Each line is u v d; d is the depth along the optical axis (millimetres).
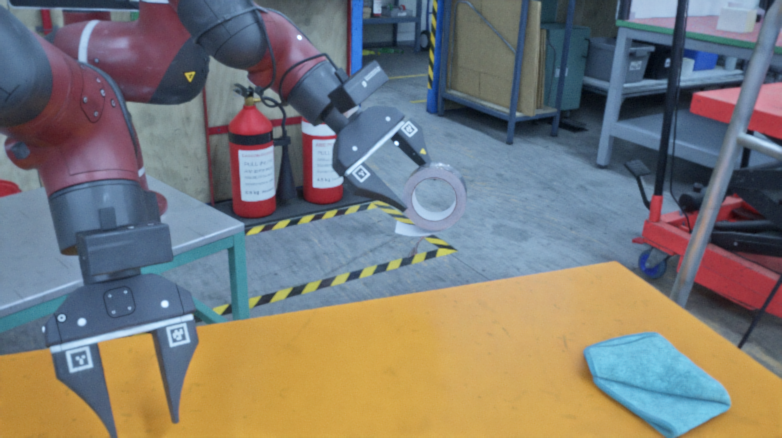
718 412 675
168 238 519
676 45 1807
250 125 2217
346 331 807
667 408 674
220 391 691
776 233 1816
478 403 691
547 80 3635
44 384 686
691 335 827
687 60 4112
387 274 2030
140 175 1234
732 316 1872
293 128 2556
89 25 1025
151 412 655
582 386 723
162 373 586
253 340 781
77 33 1013
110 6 1086
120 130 587
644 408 678
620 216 2541
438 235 2311
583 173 3001
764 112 1601
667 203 2692
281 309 1817
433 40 3736
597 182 2895
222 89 2338
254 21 757
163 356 578
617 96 2928
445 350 778
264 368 731
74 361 537
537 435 648
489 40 3423
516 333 818
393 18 5642
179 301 591
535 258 2173
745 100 919
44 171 561
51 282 1008
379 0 5531
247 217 2346
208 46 762
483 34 3452
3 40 455
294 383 709
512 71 3335
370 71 817
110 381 697
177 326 590
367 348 776
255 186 2296
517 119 3340
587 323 845
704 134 2857
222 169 2452
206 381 705
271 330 802
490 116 3901
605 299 904
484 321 841
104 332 552
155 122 2247
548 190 2776
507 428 656
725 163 953
